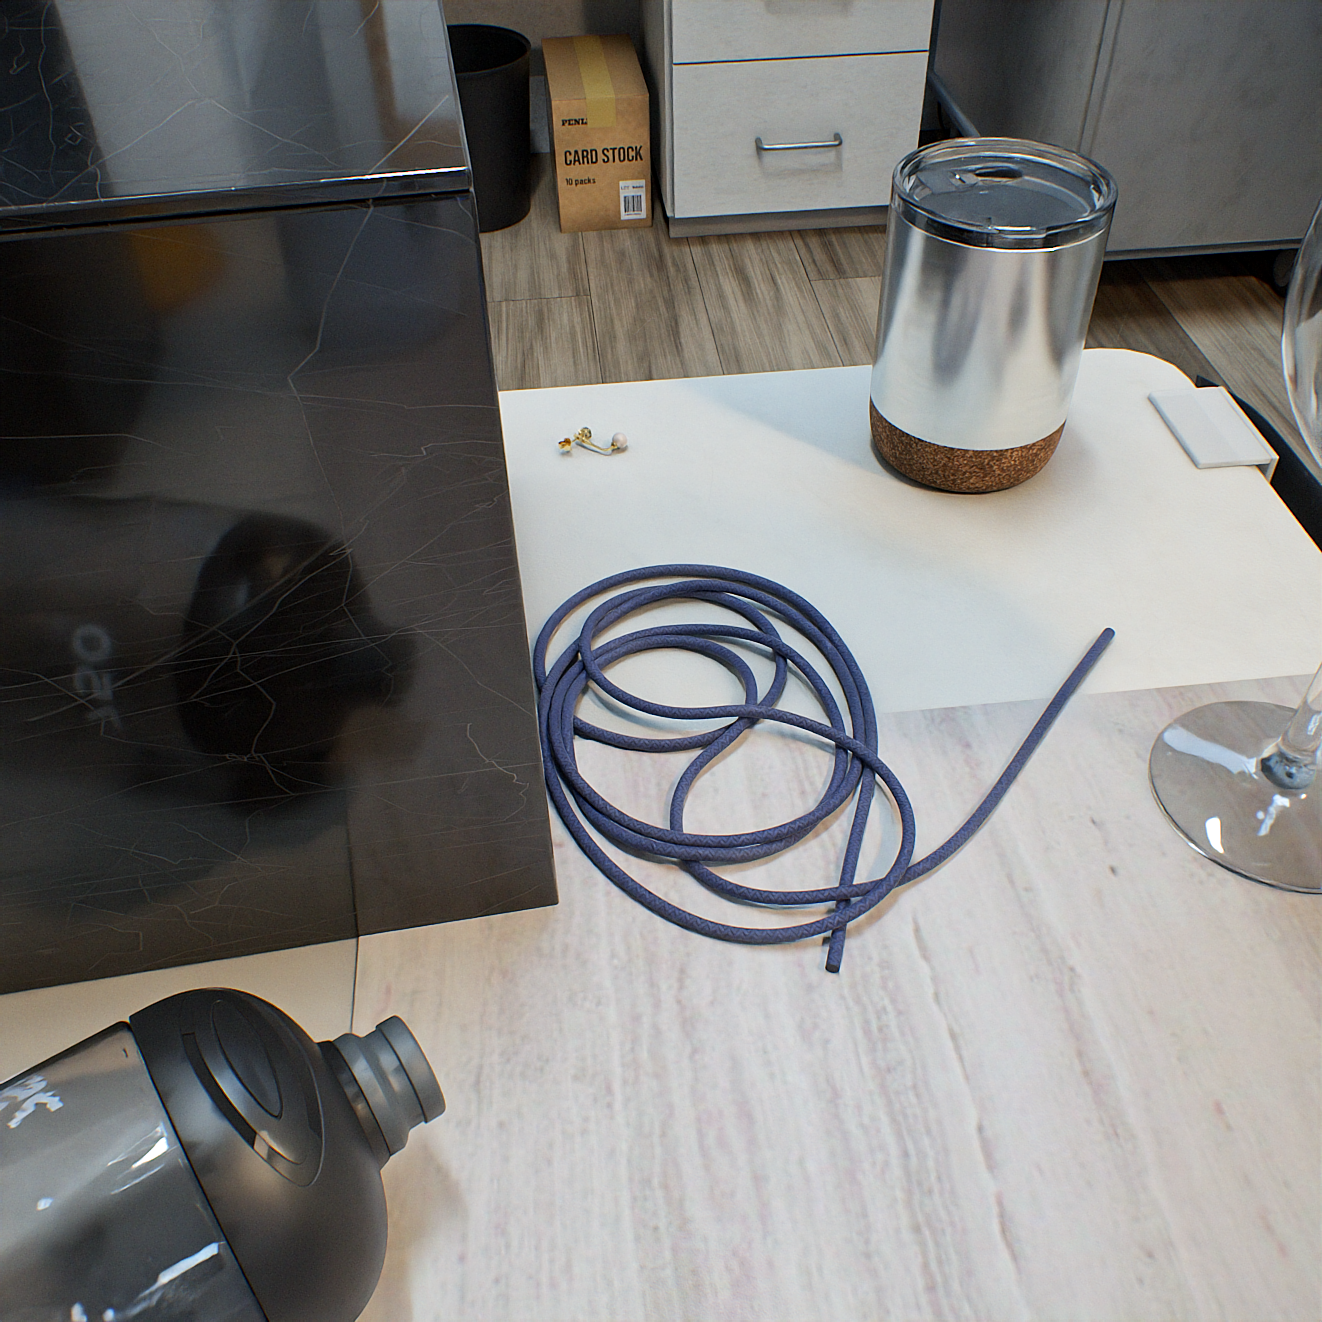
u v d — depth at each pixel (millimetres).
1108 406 519
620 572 447
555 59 2259
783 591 433
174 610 258
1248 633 421
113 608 255
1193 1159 293
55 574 247
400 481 248
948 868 352
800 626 421
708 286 2132
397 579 263
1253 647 416
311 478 243
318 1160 233
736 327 2034
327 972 332
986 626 425
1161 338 1994
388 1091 258
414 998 325
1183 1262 276
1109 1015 319
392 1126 257
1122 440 501
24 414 224
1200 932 336
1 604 250
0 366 218
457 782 306
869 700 394
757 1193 288
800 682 407
